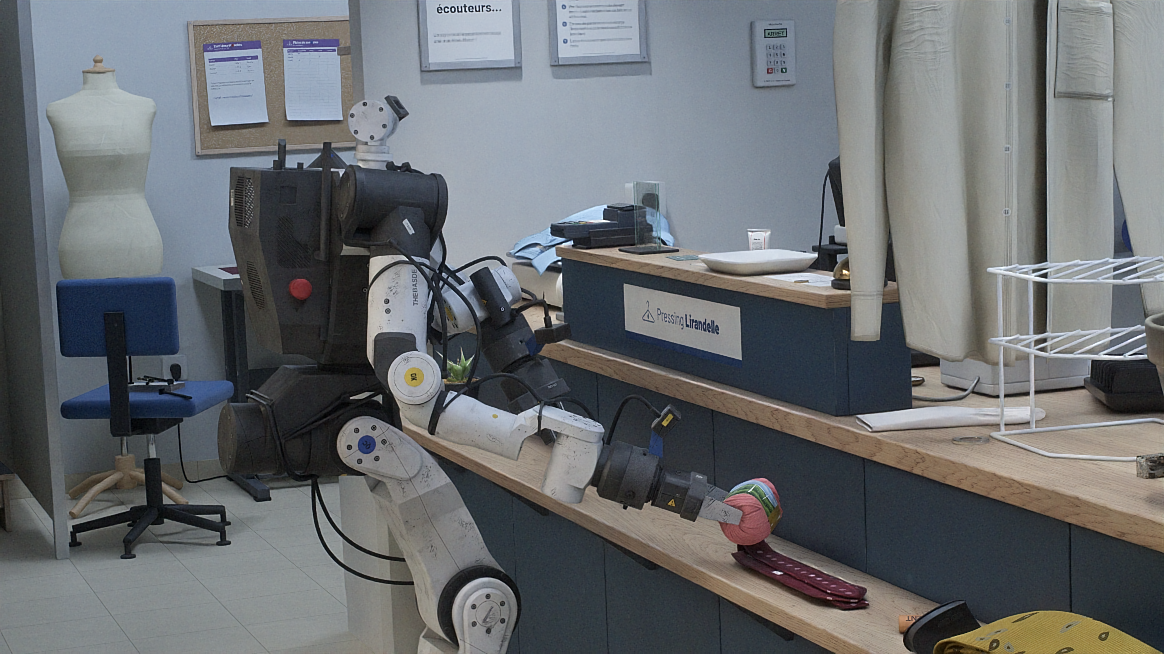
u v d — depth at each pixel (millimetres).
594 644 4351
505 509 4802
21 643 5836
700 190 5428
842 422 3250
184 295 8014
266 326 3502
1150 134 3199
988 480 2850
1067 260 3187
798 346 3400
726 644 3750
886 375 3325
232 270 7774
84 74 7467
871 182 3035
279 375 3555
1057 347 3206
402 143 5145
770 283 3458
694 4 5374
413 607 5266
